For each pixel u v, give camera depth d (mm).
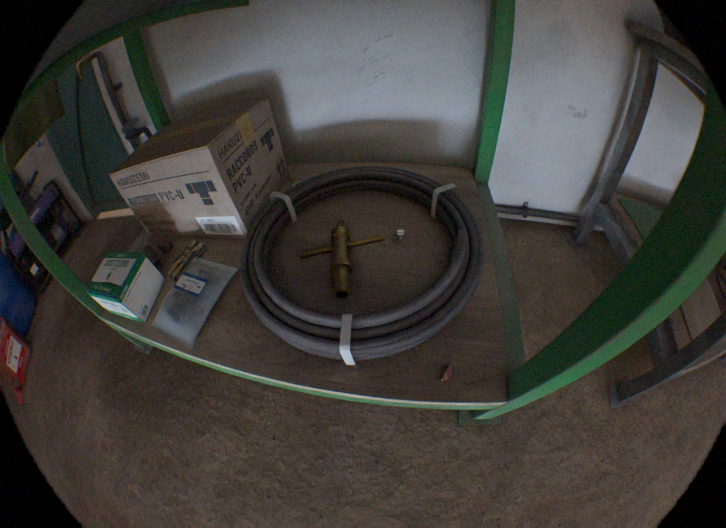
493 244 488
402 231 477
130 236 923
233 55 483
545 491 320
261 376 344
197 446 424
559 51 366
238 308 418
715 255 52
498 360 333
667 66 185
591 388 435
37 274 705
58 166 750
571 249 691
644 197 568
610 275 615
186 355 375
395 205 548
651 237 98
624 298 123
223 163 397
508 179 681
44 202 720
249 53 482
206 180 404
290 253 486
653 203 567
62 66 64
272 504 358
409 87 535
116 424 421
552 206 714
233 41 451
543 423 415
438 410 471
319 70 522
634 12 159
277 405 495
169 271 460
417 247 472
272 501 362
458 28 399
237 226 491
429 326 329
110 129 637
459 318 380
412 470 400
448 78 499
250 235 460
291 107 606
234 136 413
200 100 583
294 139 685
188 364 553
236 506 346
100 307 423
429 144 648
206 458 409
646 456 270
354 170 560
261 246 429
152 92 477
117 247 888
